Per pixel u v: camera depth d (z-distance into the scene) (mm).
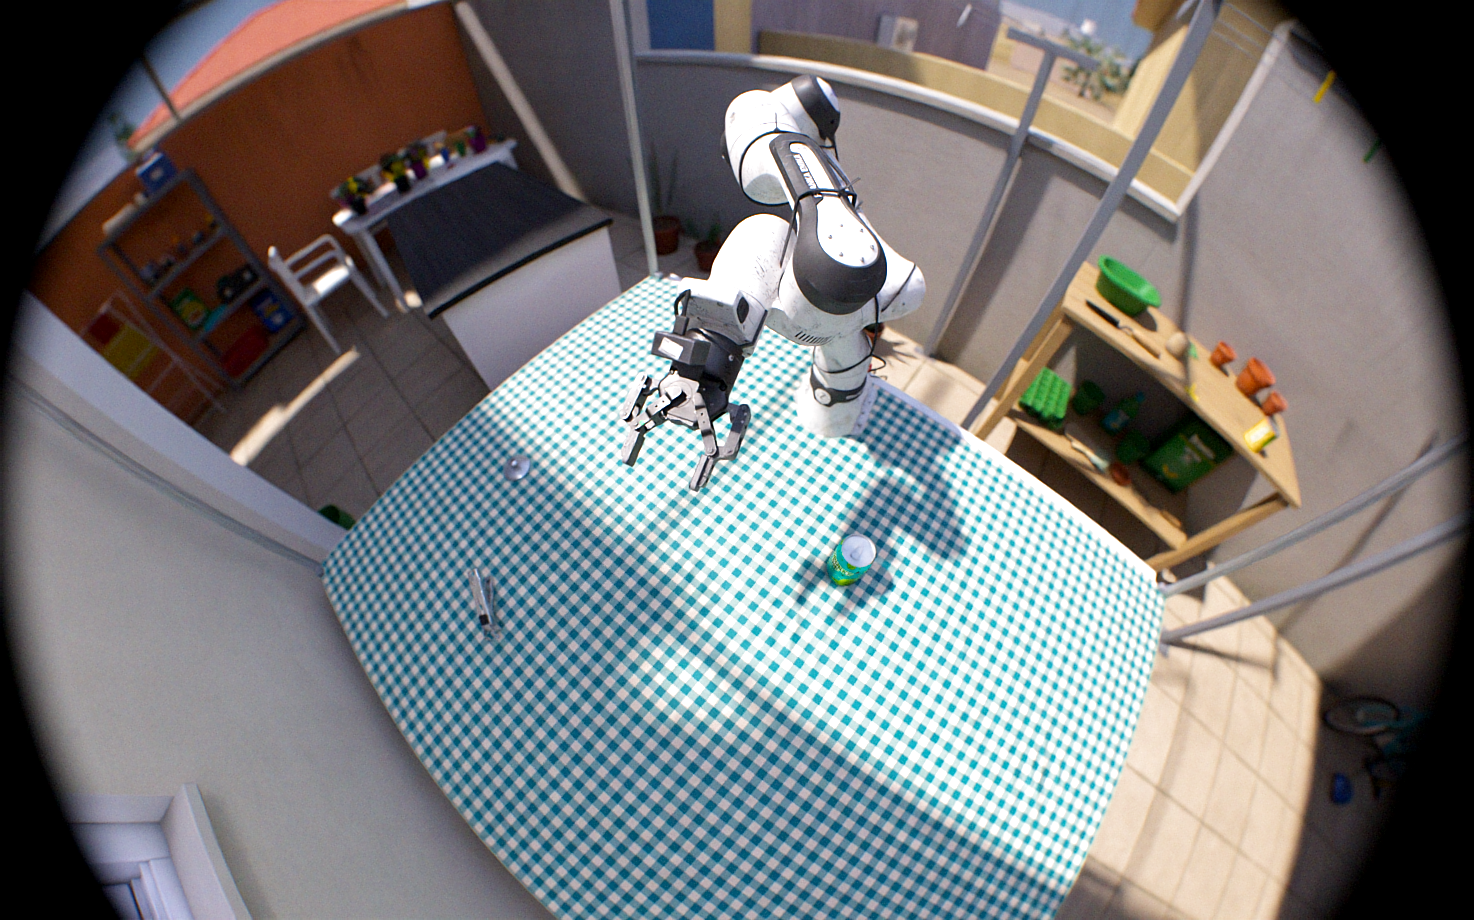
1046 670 661
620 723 640
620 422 931
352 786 451
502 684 662
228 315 1900
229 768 269
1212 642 1254
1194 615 1327
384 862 380
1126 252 1028
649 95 1798
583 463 880
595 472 869
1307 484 850
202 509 441
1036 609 720
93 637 166
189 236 1323
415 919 334
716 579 762
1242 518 889
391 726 673
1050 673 658
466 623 712
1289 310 655
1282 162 426
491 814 551
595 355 1037
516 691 658
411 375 2015
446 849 510
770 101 430
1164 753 1065
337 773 444
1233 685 1140
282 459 1762
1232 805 879
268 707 406
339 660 677
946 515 821
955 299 1677
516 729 626
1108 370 1386
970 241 1463
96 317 819
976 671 671
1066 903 858
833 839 548
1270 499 779
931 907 477
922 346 2052
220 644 386
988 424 1557
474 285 976
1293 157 389
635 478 862
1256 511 830
